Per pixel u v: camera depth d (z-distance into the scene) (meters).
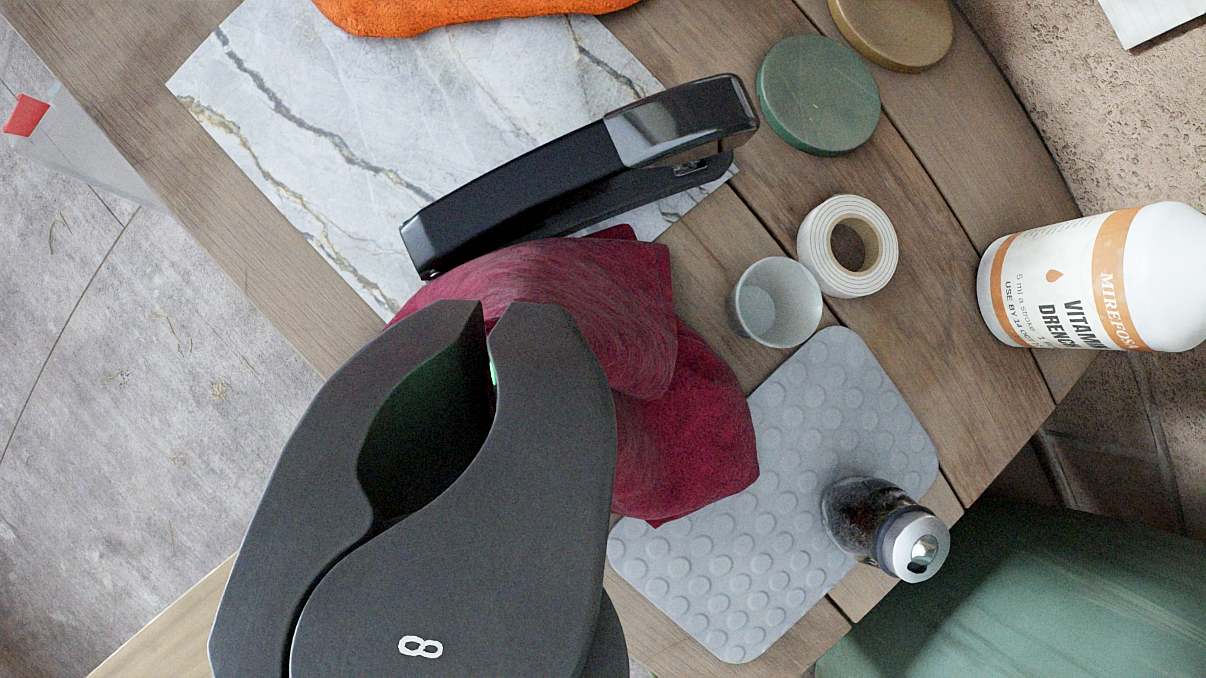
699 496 0.303
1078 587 0.370
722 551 0.353
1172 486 0.485
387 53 0.220
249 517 1.022
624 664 0.084
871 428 0.354
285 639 0.061
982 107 0.312
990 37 0.291
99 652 0.970
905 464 0.369
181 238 0.810
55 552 0.875
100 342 0.804
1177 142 0.240
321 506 0.073
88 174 0.686
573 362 0.109
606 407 0.100
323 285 0.253
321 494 0.075
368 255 0.254
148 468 0.917
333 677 0.060
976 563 0.482
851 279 0.308
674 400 0.281
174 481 0.945
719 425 0.292
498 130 0.252
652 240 0.291
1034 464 0.703
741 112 0.214
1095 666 0.307
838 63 0.273
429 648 0.066
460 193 0.216
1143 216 0.210
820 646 0.401
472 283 0.198
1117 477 0.581
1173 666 0.263
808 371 0.333
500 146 0.255
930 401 0.367
